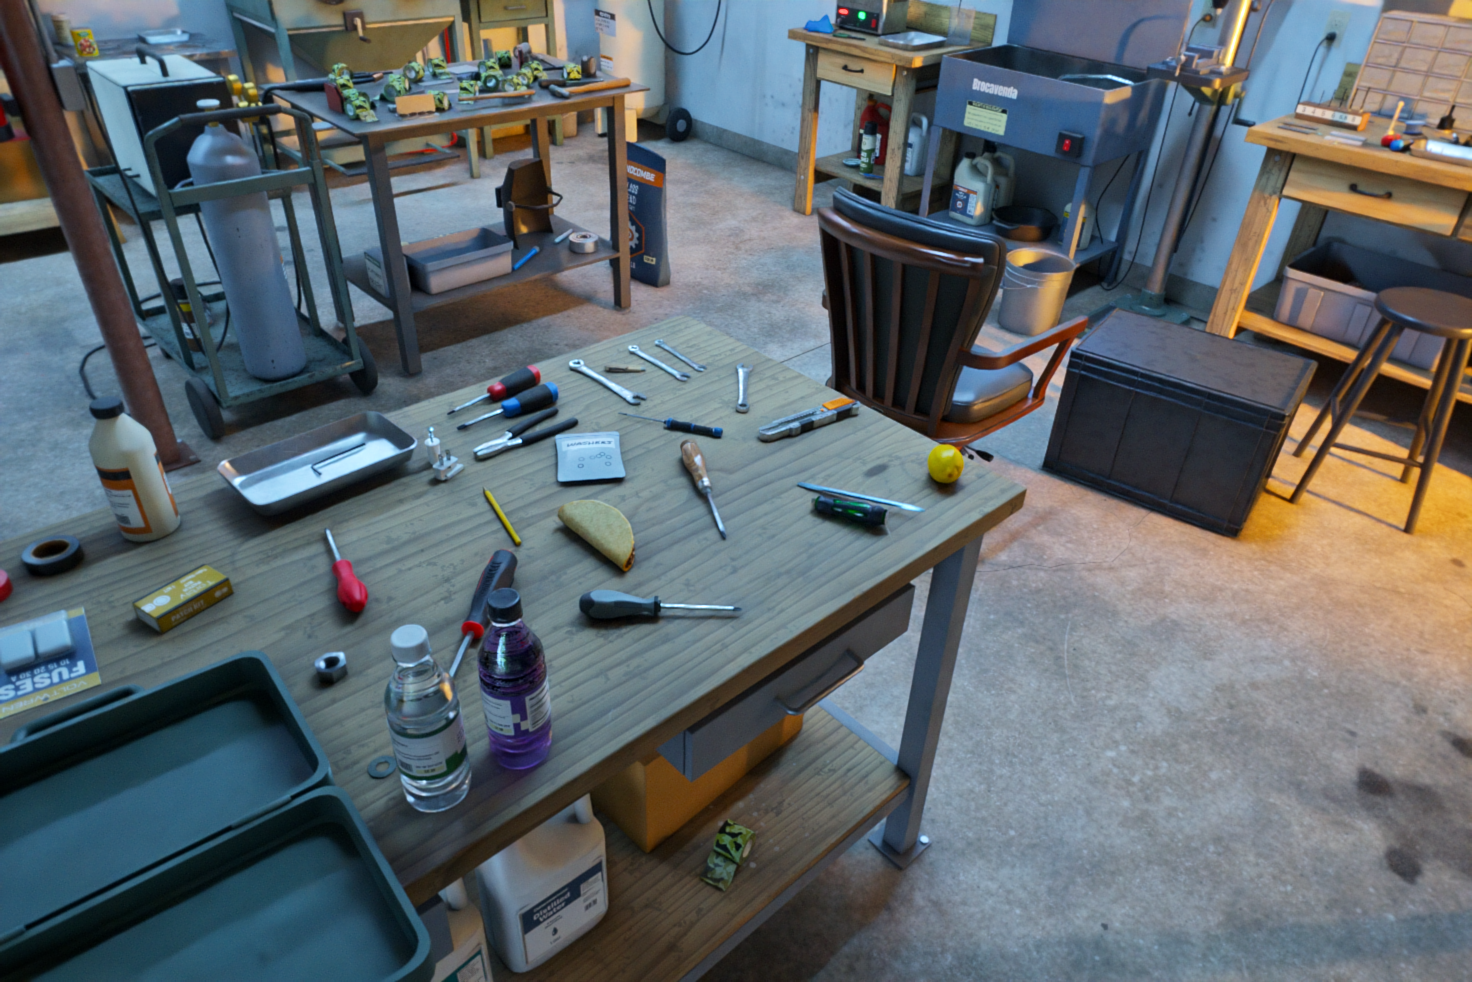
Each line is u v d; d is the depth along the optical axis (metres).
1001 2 4.409
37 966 0.813
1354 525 2.950
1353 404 2.853
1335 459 3.261
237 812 0.950
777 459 1.521
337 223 4.685
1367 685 2.393
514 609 0.916
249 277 2.923
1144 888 1.908
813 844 1.689
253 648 1.141
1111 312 3.134
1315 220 3.716
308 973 0.815
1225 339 2.997
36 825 0.931
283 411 3.244
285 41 4.422
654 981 1.483
